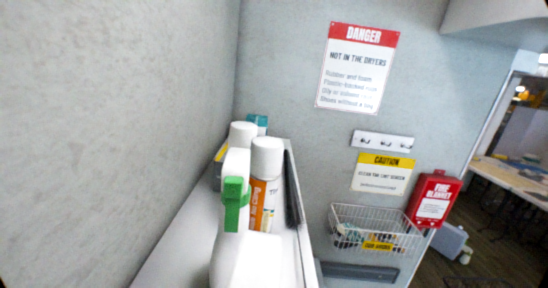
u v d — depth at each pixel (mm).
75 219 188
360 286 1328
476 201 3735
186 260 332
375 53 864
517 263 2534
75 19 165
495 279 1467
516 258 2615
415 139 991
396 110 946
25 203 145
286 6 815
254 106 949
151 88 284
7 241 135
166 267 316
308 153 1022
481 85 904
